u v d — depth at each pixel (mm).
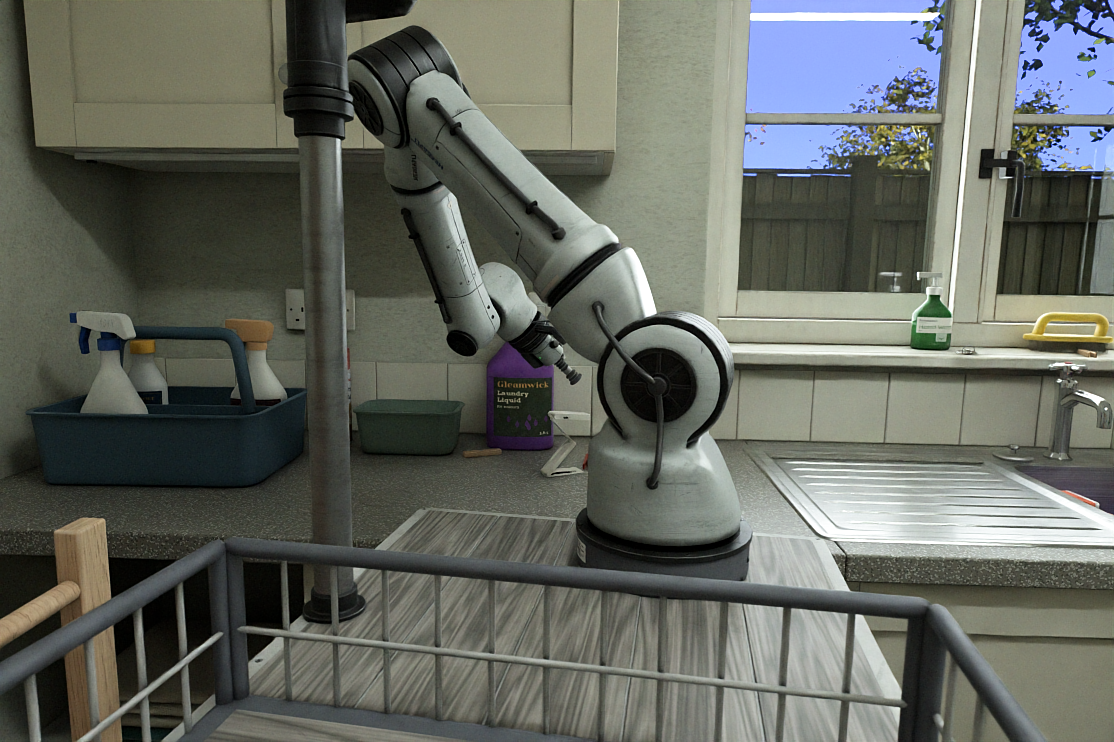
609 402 649
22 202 1196
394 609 602
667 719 460
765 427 1480
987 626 921
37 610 529
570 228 661
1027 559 888
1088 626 915
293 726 429
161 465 1114
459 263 926
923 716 375
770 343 1608
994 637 930
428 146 713
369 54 703
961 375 1447
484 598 624
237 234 1479
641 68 1398
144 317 1512
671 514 626
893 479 1234
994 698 293
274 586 1584
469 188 698
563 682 499
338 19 534
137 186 1474
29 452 1222
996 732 948
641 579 399
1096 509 1073
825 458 1355
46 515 991
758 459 1323
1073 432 1453
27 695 318
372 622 579
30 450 1224
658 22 1385
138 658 384
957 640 336
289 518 993
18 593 1204
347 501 583
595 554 658
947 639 342
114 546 937
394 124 720
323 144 535
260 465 1141
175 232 1484
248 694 463
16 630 508
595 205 1438
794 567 698
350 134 1144
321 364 556
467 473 1221
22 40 1189
